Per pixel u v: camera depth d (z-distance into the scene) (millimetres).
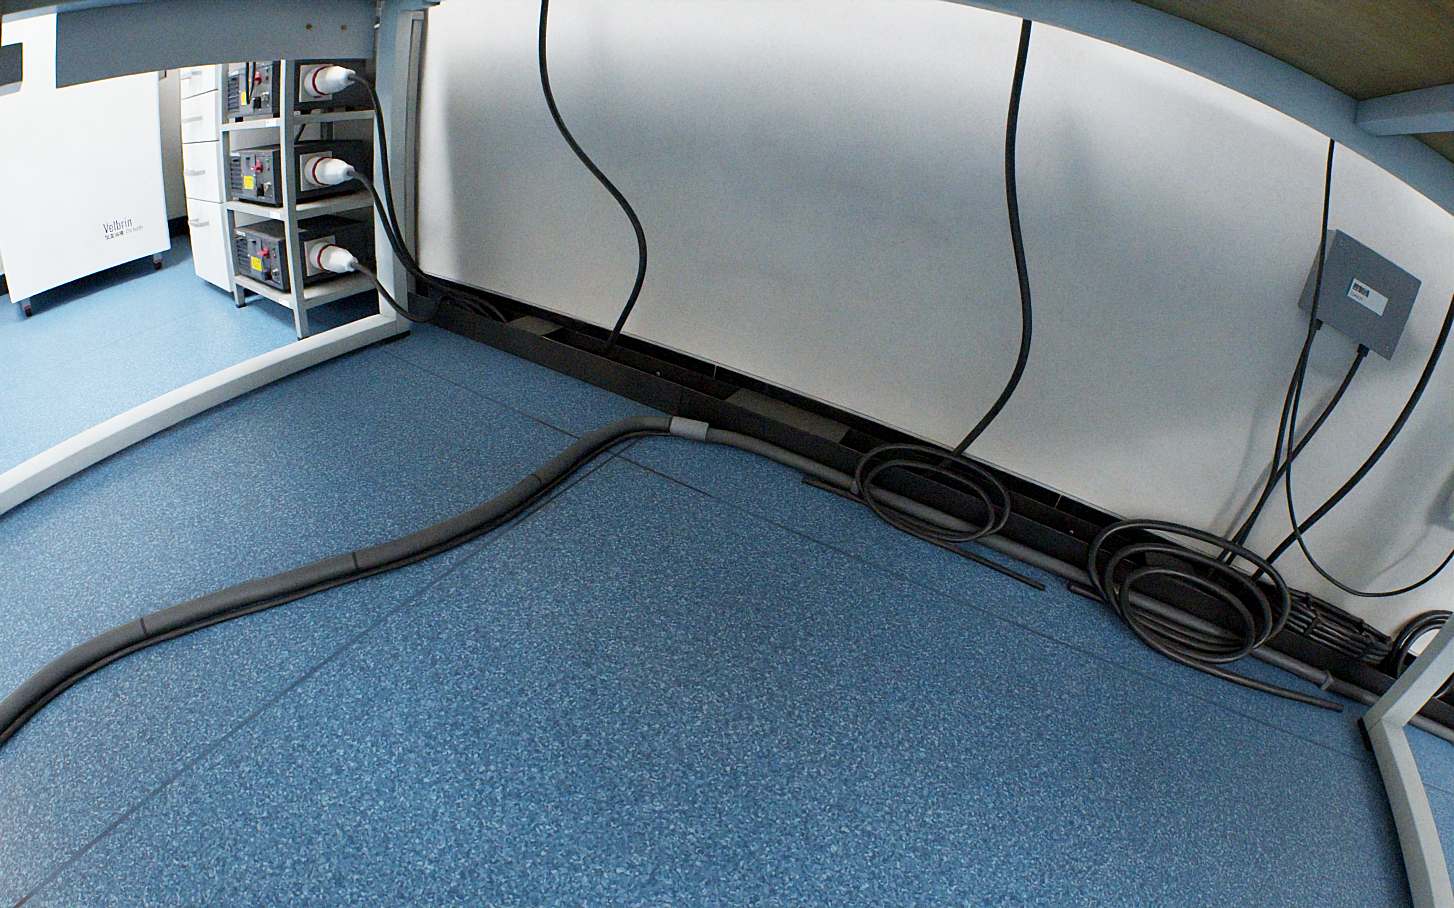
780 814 464
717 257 960
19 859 206
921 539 839
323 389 945
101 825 278
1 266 1158
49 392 770
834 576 747
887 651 647
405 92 908
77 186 1041
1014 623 710
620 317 1017
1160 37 405
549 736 496
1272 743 538
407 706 488
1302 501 645
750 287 957
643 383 1040
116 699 380
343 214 1386
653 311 1064
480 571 656
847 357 932
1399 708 483
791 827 454
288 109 834
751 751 517
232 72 890
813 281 903
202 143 1055
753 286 954
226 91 932
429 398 972
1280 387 613
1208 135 537
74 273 1145
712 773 492
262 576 571
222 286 1253
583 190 1018
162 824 308
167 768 351
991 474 887
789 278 919
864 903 397
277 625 522
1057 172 664
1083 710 591
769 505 858
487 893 362
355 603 576
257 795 368
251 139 1101
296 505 683
